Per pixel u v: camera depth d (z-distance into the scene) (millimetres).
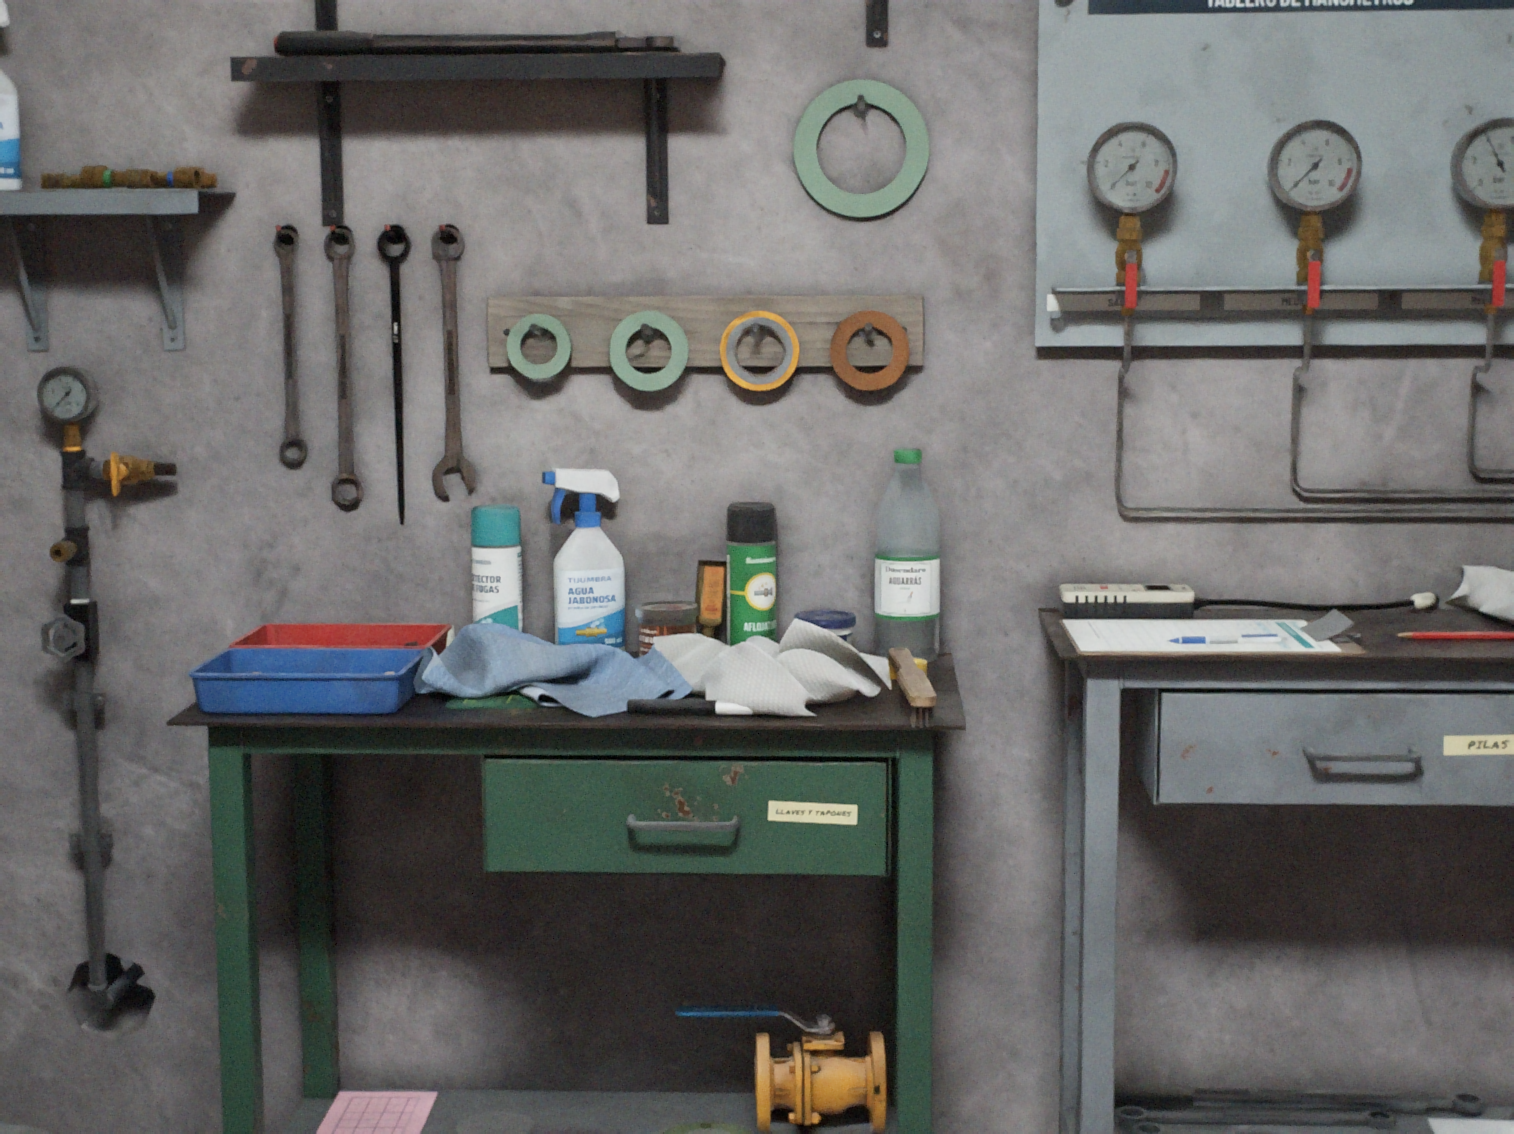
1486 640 2637
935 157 2825
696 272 2860
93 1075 3054
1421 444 2843
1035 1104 2990
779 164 2836
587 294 2871
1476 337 2788
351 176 2866
